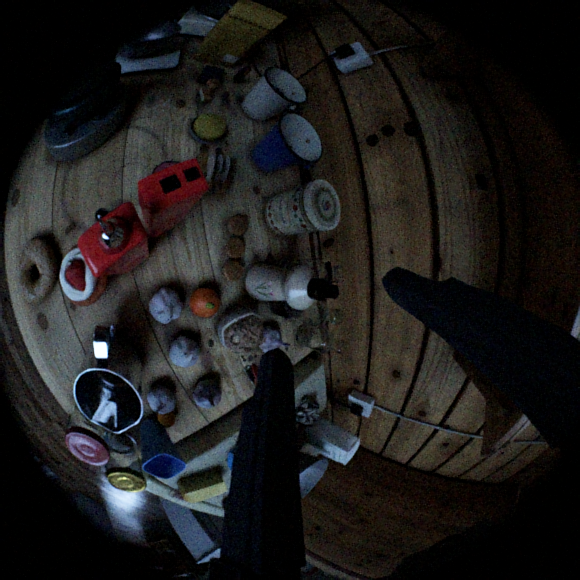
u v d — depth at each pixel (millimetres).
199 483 184
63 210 70
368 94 197
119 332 169
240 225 273
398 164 247
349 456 376
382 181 284
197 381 270
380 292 376
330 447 392
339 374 558
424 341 345
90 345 120
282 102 205
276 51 193
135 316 189
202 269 263
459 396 285
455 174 183
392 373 412
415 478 367
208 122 182
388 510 270
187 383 255
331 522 278
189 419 254
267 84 162
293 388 79
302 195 258
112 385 149
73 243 98
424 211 253
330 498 390
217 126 197
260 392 63
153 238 196
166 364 228
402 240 304
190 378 260
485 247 191
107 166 106
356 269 399
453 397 293
